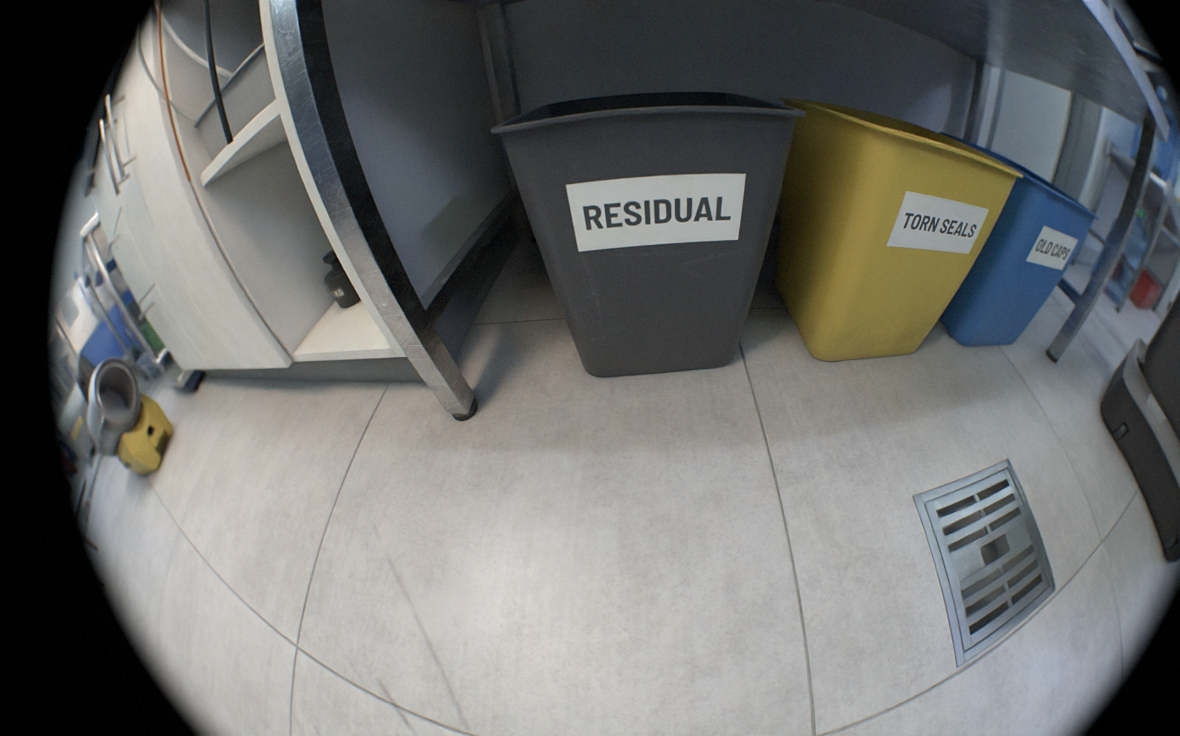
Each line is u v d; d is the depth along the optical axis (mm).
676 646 232
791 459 365
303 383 499
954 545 291
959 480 297
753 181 276
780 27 494
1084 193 517
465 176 534
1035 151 698
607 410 438
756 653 217
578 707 188
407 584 264
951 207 265
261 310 320
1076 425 277
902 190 261
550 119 221
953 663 144
